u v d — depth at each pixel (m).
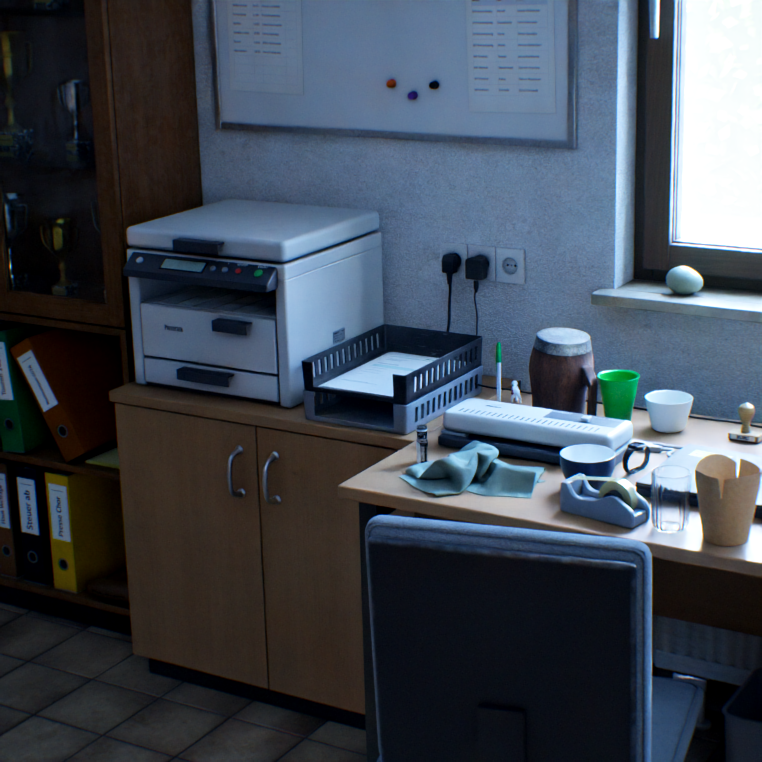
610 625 2.361
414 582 2.442
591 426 3.133
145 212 3.916
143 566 3.858
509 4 3.540
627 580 2.326
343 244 3.688
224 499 3.676
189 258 3.615
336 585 3.574
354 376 3.564
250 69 3.927
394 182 3.816
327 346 3.675
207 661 3.830
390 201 3.835
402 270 3.866
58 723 3.761
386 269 3.888
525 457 3.160
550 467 3.126
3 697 3.891
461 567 2.407
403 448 3.256
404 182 3.802
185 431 3.684
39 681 3.966
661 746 2.666
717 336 3.502
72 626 4.264
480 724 2.478
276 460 3.568
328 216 3.743
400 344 3.748
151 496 3.788
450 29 3.628
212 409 3.617
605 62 3.475
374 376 3.560
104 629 4.239
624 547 2.344
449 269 3.751
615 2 3.430
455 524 2.432
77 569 4.230
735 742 3.102
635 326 3.594
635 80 3.553
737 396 3.513
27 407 4.212
